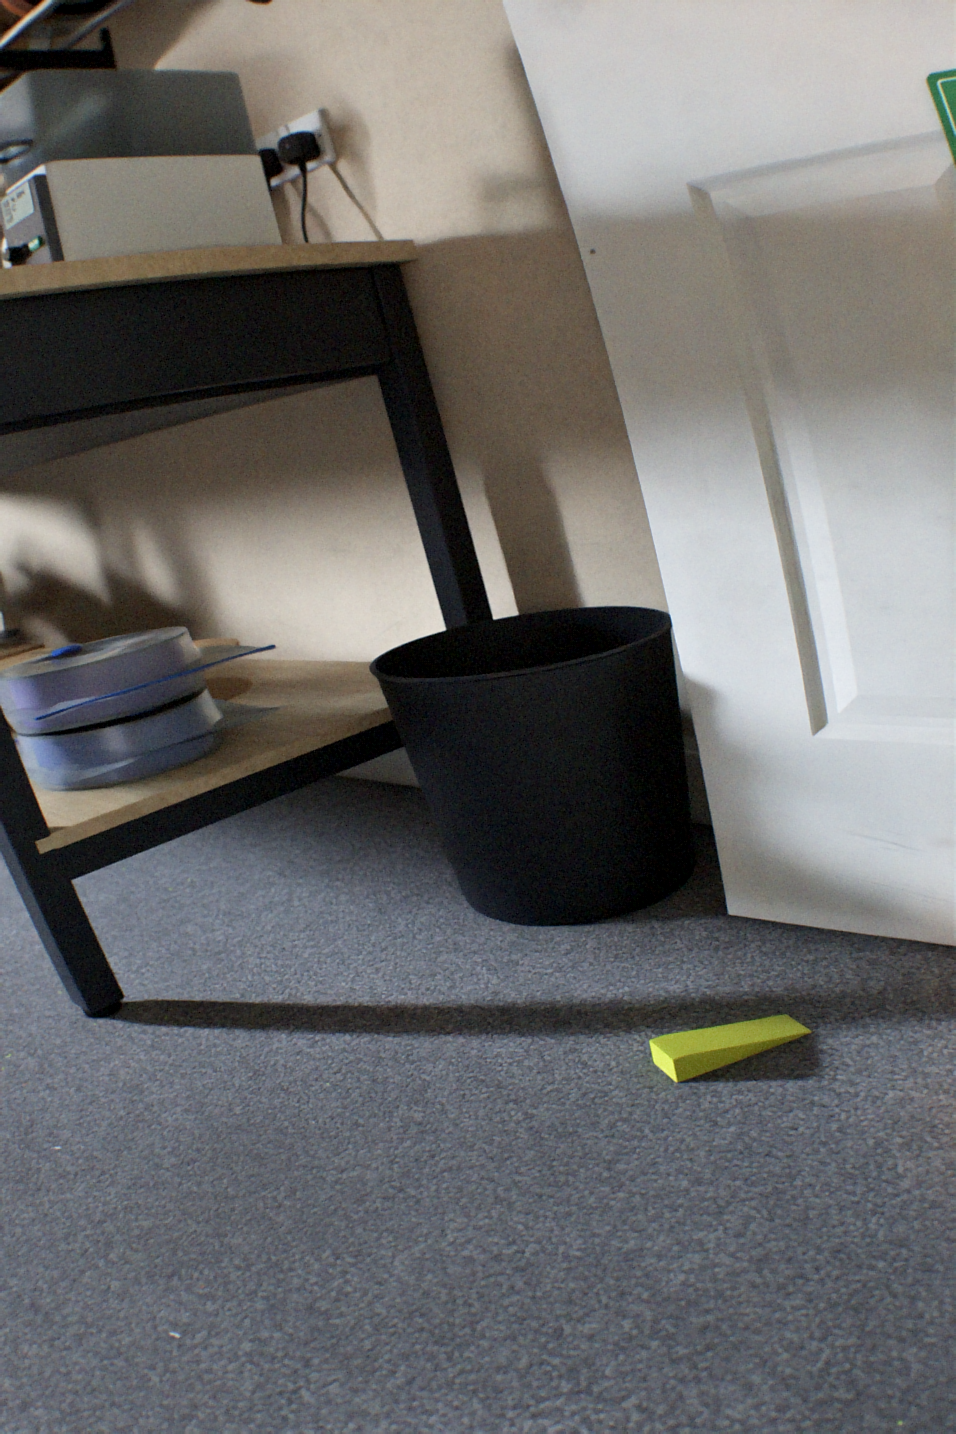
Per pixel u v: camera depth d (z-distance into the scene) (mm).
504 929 1107
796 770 925
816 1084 752
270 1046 945
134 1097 884
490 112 1088
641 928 1056
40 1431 490
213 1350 563
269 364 1128
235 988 1068
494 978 1009
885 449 769
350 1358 548
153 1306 610
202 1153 789
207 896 1320
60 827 1013
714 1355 507
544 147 1068
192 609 1841
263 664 1638
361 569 1524
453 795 1071
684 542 909
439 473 1283
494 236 1161
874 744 869
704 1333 527
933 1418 421
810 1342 502
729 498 866
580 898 1075
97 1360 557
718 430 847
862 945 938
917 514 774
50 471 1997
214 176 1048
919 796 859
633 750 1040
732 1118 733
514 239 1146
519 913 1099
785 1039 814
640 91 753
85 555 2020
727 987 917
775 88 689
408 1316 581
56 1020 1045
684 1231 622
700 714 966
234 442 1599
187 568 1805
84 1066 947
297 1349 560
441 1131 780
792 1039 817
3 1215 723
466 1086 837
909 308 711
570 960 1018
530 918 1096
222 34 1283
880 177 681
